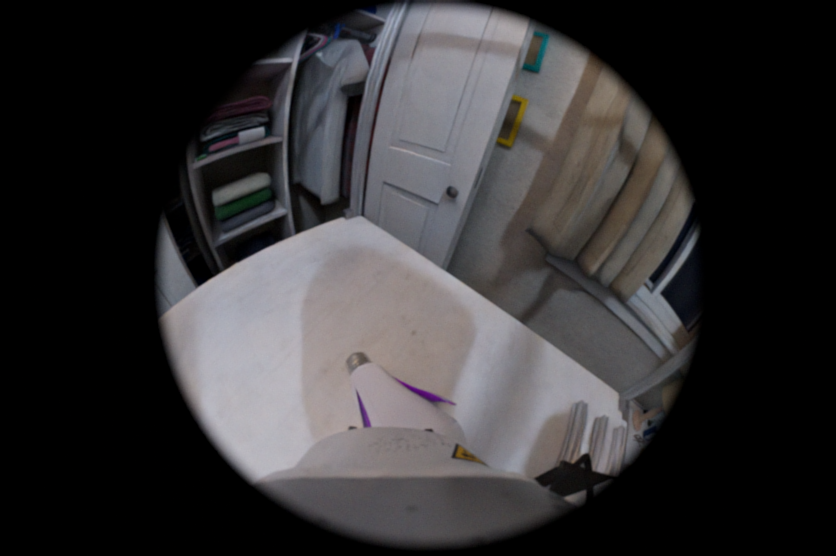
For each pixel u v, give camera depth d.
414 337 0.223
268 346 0.156
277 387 0.131
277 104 0.384
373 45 0.400
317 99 0.438
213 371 0.101
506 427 0.159
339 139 0.521
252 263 0.224
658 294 0.412
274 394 0.124
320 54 0.310
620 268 0.378
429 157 0.473
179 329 0.096
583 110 0.295
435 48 0.264
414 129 0.440
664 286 0.382
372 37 0.361
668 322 0.383
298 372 0.152
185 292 0.193
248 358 0.136
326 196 0.645
